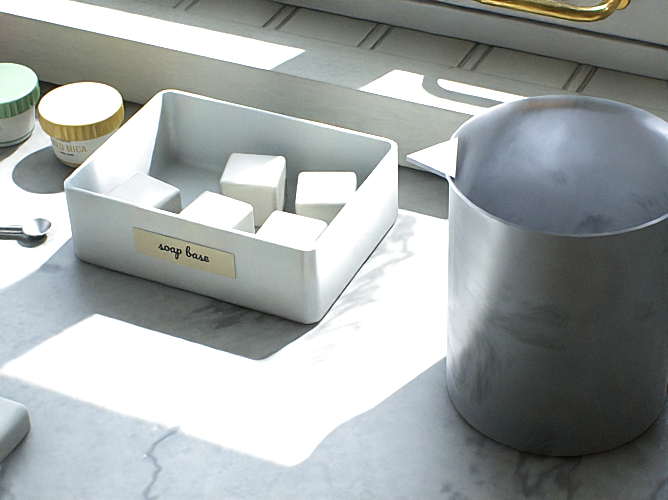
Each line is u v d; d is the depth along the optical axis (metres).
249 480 0.724
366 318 0.815
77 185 0.846
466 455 0.732
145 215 0.816
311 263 0.787
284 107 0.934
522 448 0.729
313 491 0.717
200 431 0.751
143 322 0.818
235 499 0.714
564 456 0.730
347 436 0.745
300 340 0.803
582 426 0.715
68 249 0.872
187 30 0.965
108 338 0.809
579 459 0.728
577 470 0.722
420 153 0.700
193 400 0.769
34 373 0.789
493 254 0.675
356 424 0.751
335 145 0.876
